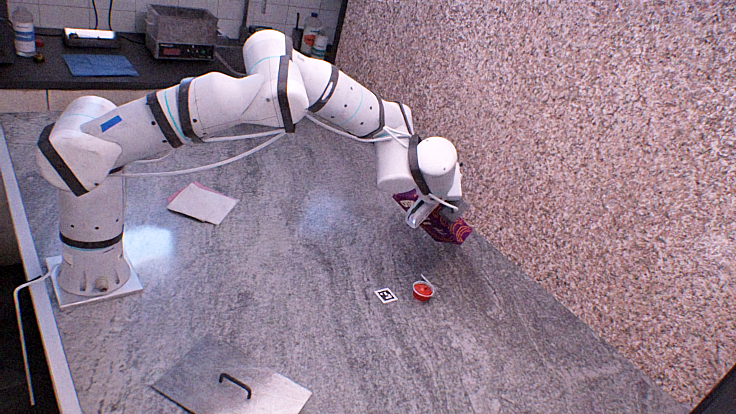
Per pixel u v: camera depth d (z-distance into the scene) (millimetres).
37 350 1980
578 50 1452
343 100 1091
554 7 1490
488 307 1511
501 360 1342
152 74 2159
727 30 1164
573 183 1524
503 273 1674
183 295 1260
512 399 1241
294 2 2882
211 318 1222
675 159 1293
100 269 1159
